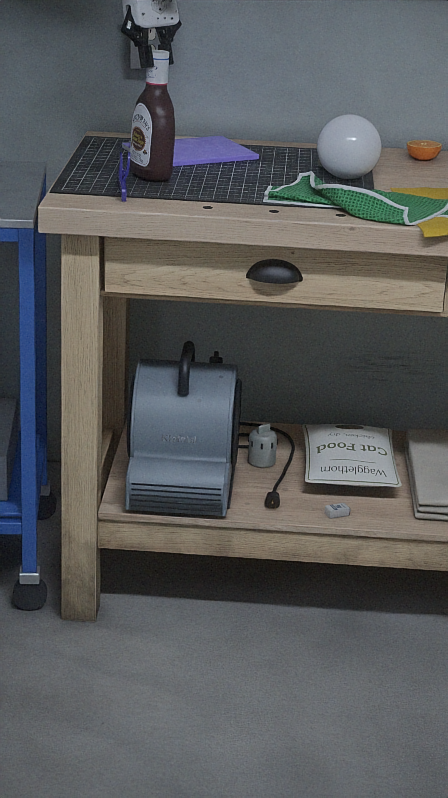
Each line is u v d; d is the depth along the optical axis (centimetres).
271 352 342.2
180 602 315.3
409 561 299.2
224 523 297.5
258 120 321.6
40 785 257.6
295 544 299.3
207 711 279.7
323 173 297.0
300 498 307.4
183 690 285.6
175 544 301.0
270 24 313.6
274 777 262.4
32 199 289.4
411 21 311.6
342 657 298.5
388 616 313.6
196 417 296.5
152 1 275.9
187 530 299.6
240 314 339.1
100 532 300.9
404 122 319.9
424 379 342.5
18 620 306.0
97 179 285.7
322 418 347.8
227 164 300.3
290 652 299.4
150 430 297.0
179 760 265.7
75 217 268.6
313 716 279.6
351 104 319.1
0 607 310.4
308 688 288.0
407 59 314.7
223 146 309.7
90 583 303.0
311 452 314.9
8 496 308.3
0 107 324.0
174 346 343.1
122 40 316.8
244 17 313.4
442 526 298.7
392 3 310.4
